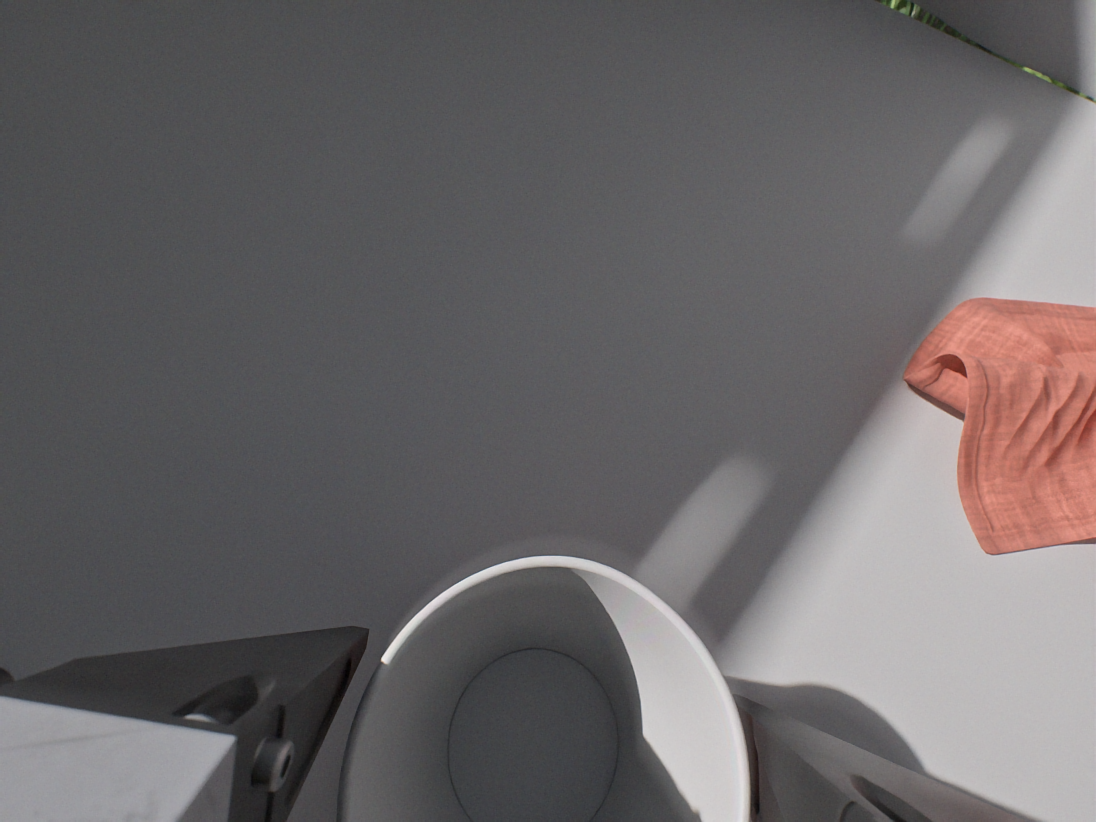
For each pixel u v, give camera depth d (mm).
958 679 208
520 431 241
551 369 256
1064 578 229
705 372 262
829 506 236
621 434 244
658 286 283
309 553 212
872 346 276
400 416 240
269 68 338
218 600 202
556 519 225
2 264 261
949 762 195
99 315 252
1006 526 236
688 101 353
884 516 235
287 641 108
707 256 295
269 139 311
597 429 244
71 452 223
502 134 326
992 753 198
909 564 227
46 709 63
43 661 189
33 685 70
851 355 272
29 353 241
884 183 331
